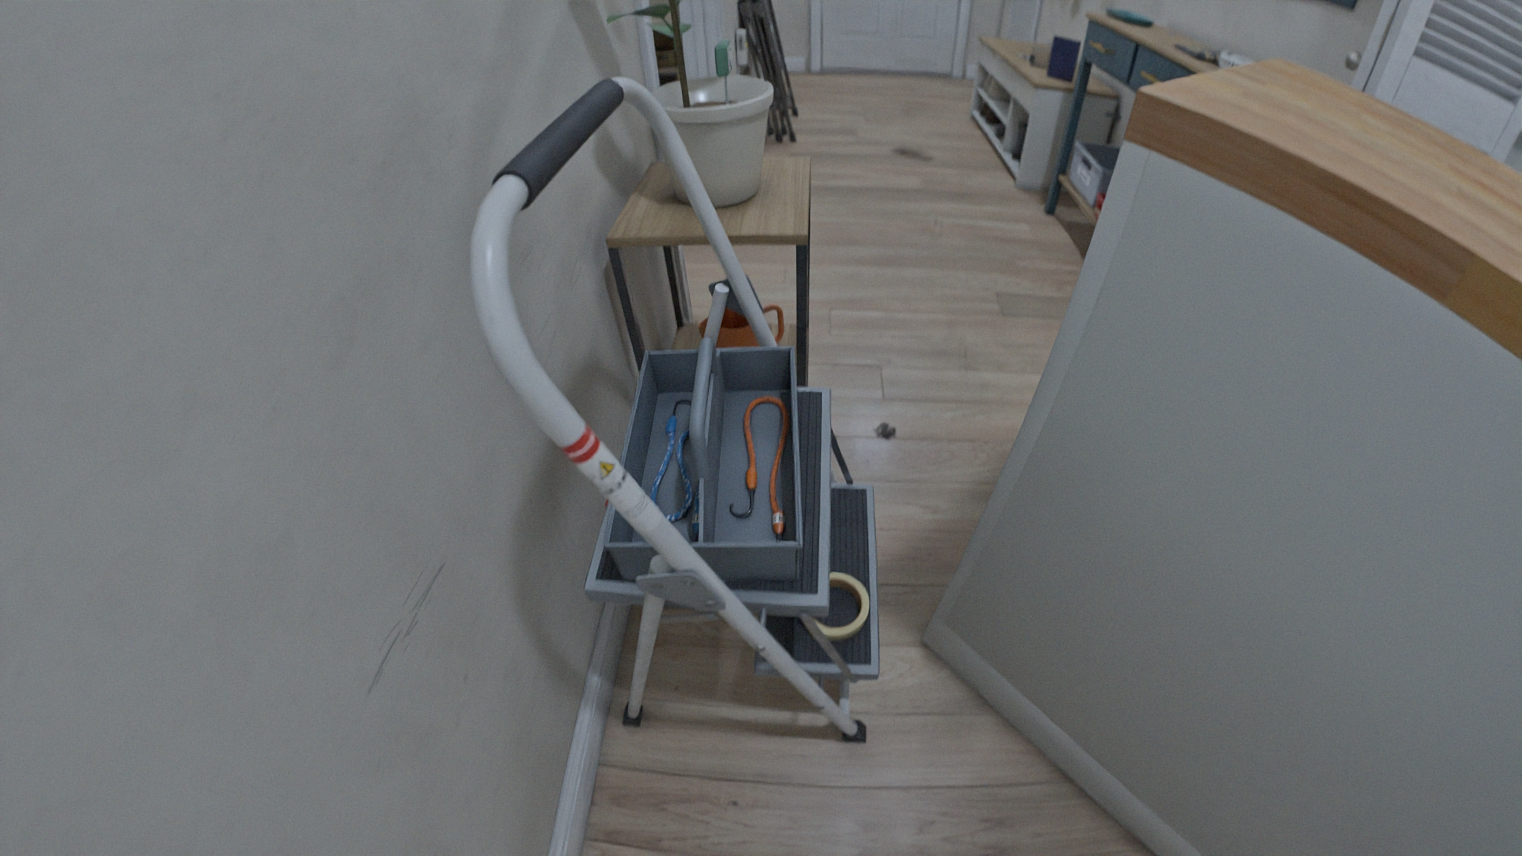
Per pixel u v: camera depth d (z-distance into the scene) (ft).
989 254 6.126
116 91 0.548
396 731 1.372
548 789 2.331
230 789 0.807
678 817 2.684
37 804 0.426
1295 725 1.355
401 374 1.447
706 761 2.885
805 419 2.472
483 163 1.745
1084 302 1.415
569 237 2.516
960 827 2.568
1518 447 0.631
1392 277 0.753
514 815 1.998
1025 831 2.513
